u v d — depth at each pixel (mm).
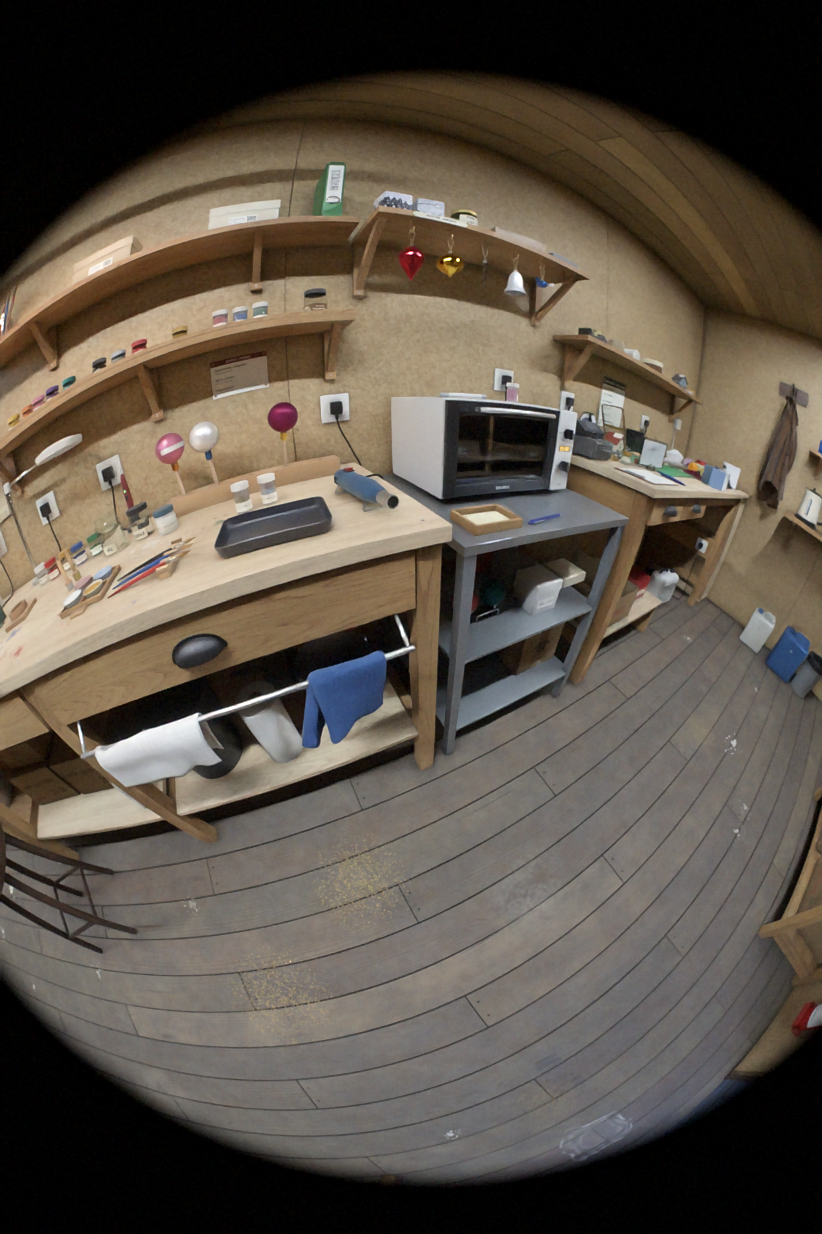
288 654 1118
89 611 334
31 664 232
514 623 922
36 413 210
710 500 1092
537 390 1012
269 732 705
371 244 396
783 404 836
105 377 303
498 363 885
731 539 1620
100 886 470
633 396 1212
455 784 1024
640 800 922
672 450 1502
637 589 1269
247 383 611
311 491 677
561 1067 229
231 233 225
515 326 803
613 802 933
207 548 469
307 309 488
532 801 967
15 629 288
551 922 645
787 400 747
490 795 991
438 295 650
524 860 811
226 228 202
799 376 606
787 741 961
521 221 480
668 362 1141
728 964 322
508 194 376
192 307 381
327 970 523
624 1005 364
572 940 588
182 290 327
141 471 584
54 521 461
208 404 591
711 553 1606
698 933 478
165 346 354
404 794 992
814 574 1059
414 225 360
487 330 786
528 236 536
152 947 396
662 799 909
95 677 330
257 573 402
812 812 616
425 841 870
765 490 1211
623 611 1311
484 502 784
